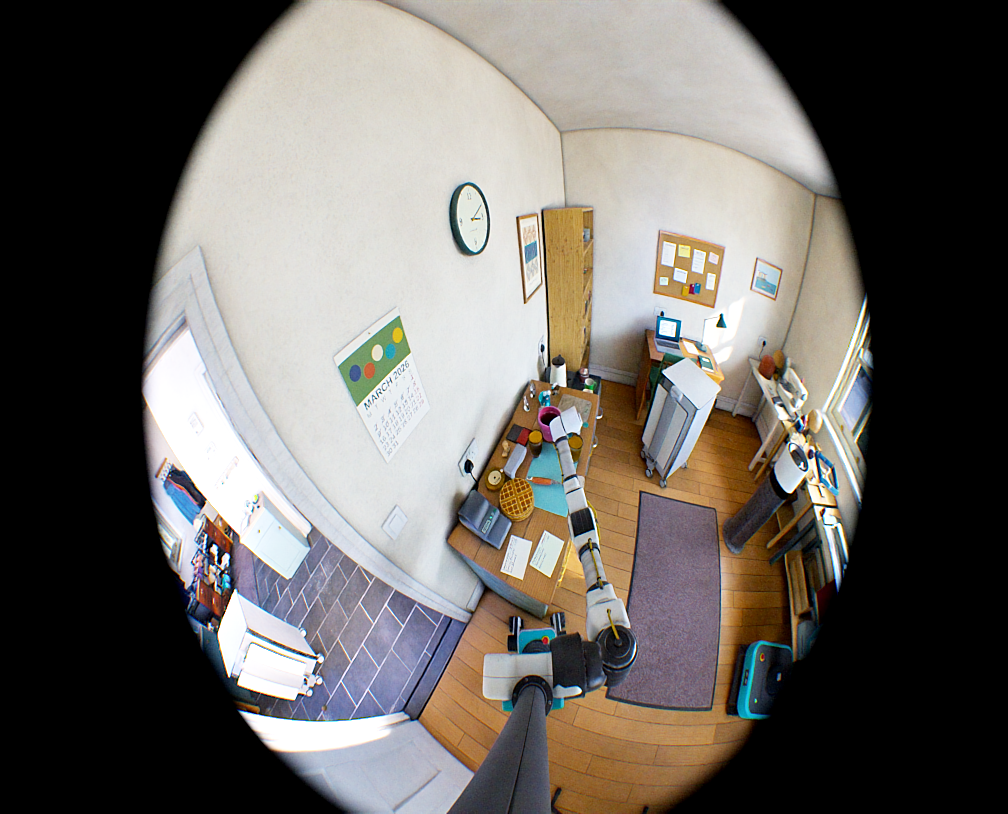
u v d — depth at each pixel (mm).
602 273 2277
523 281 1310
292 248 267
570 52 524
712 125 674
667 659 753
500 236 1011
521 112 955
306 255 301
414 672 965
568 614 1210
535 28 394
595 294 2447
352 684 780
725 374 1875
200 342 108
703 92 428
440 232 660
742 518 962
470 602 1255
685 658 693
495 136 800
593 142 1580
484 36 423
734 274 1368
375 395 535
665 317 1949
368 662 950
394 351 578
